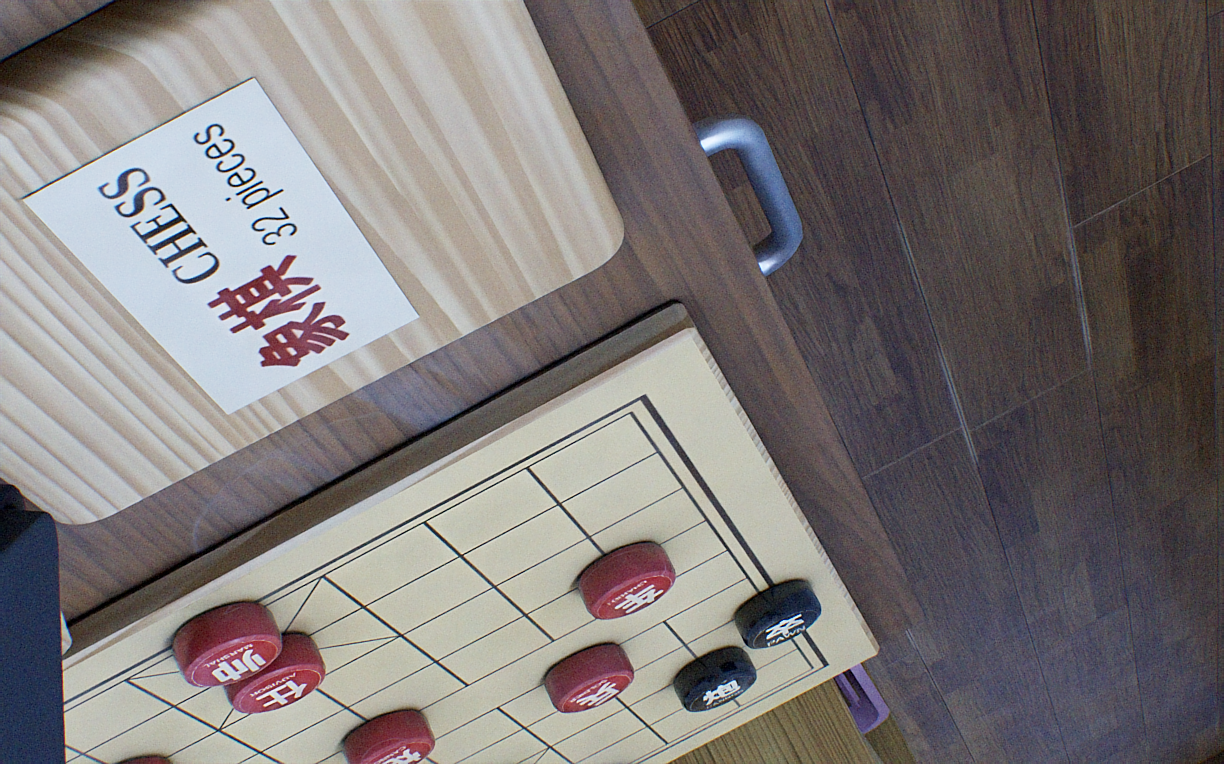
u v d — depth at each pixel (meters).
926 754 4.413
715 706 0.814
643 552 0.681
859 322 2.586
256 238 0.458
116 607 0.595
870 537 0.804
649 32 1.919
